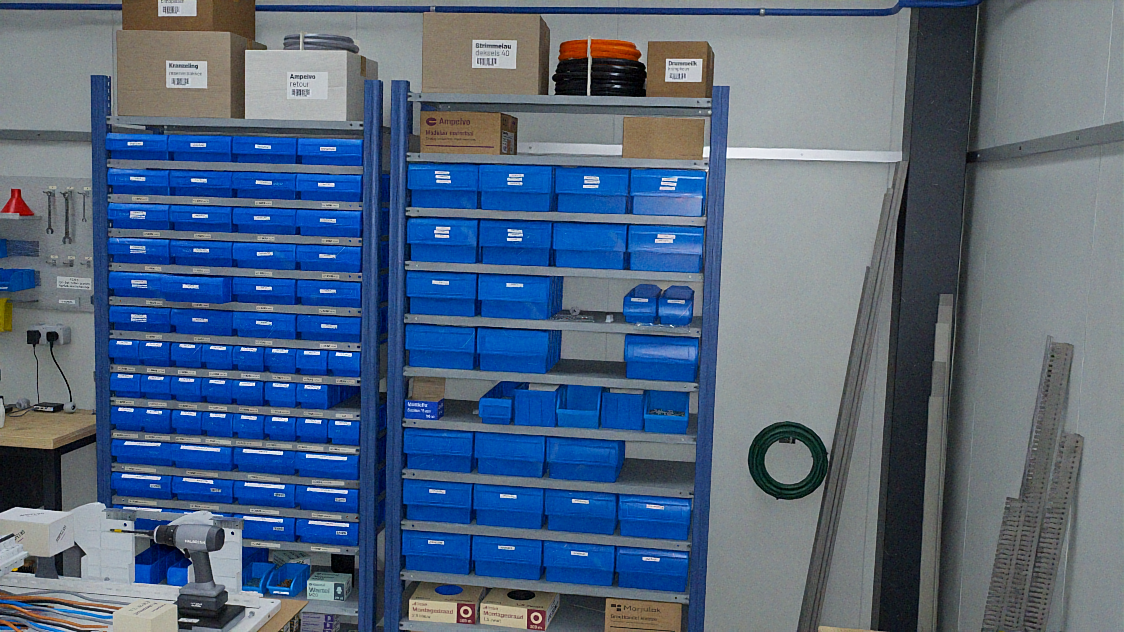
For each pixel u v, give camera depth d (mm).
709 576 4126
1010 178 3253
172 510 3916
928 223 3703
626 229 3590
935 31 3635
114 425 3953
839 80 3869
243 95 3881
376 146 3672
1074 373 2599
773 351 4003
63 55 4281
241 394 3821
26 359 4442
